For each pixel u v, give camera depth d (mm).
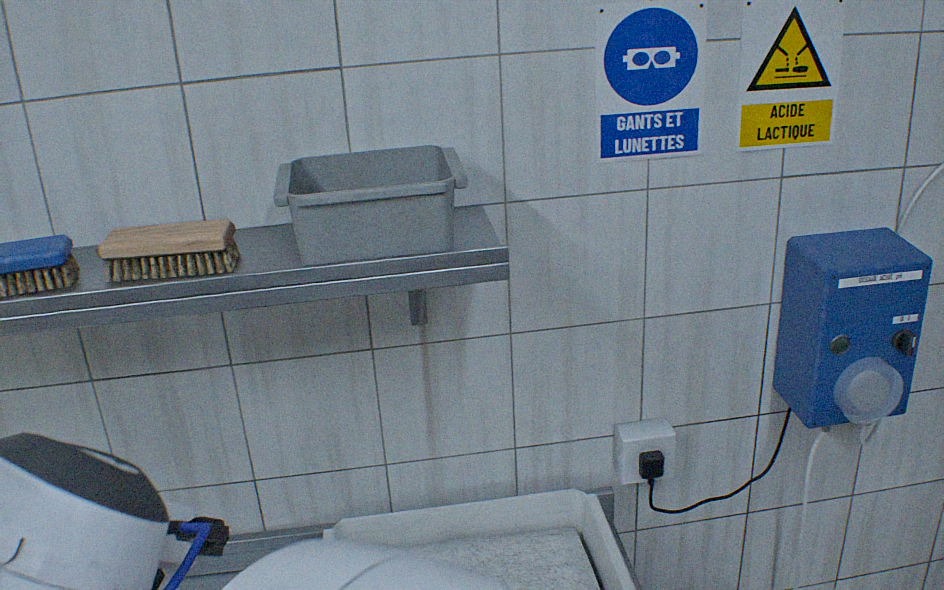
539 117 1231
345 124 1194
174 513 689
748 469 1552
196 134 1169
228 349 1307
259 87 1156
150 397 1321
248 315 1289
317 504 1446
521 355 1385
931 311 1471
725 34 1218
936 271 1438
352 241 1076
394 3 1137
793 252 1347
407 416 1401
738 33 1220
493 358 1380
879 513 1650
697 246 1351
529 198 1279
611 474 1509
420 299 1195
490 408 1417
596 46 1197
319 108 1180
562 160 1262
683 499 1557
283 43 1137
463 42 1172
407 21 1149
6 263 1060
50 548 465
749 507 1590
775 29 1222
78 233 1199
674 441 1438
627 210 1309
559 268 1332
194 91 1145
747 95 1258
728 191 1320
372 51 1159
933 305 1466
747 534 1617
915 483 1633
